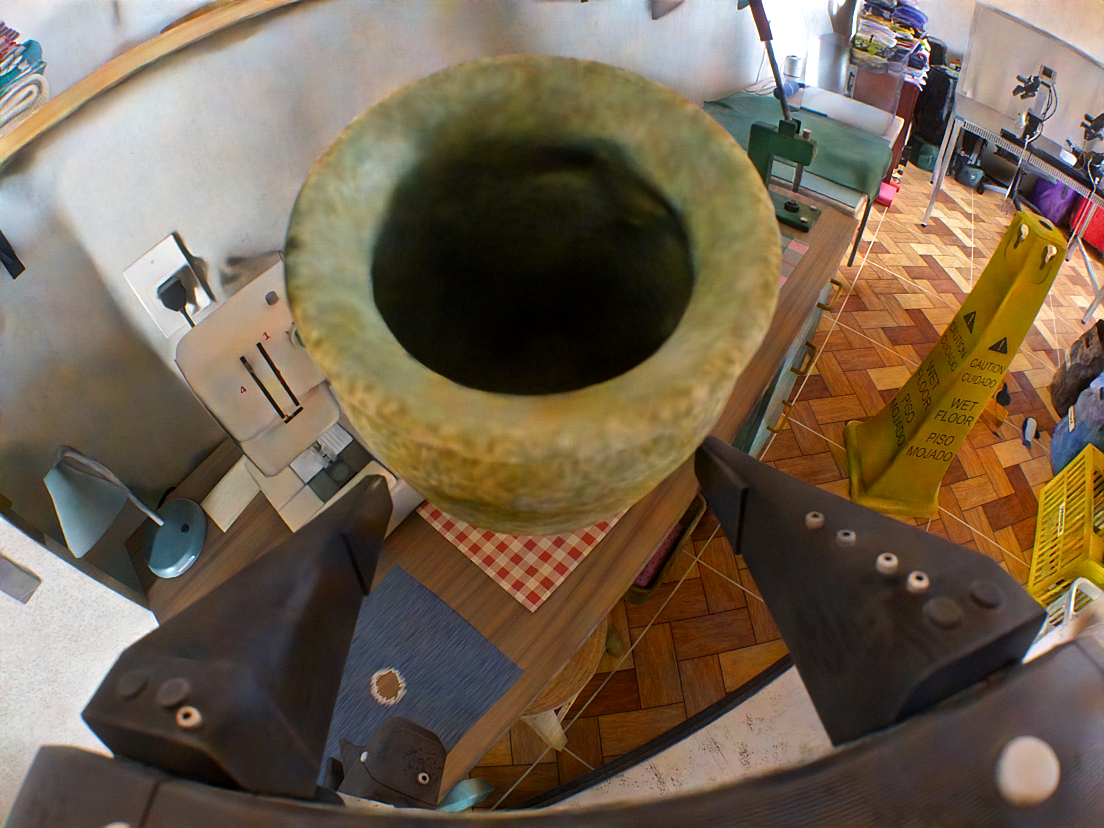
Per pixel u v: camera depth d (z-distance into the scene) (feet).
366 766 0.608
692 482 1.805
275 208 1.927
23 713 1.027
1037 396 4.715
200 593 1.632
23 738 1.015
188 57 1.217
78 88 0.674
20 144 0.614
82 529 1.015
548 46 2.596
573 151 0.266
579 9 2.572
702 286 0.209
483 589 1.621
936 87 7.364
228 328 1.116
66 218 1.154
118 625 1.466
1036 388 4.796
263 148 1.717
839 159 3.516
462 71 0.214
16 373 1.195
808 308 2.338
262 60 1.469
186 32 0.828
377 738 0.654
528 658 1.469
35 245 1.085
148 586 1.645
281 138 1.758
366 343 0.185
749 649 3.569
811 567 0.192
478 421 0.167
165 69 1.173
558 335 0.562
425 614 1.570
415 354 0.428
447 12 1.969
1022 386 4.842
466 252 0.392
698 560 4.092
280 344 1.147
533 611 1.553
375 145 0.211
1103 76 3.679
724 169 0.205
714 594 3.892
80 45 0.838
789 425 4.843
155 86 1.183
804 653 0.196
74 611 1.257
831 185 3.234
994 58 5.426
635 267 0.378
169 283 1.610
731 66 4.480
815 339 5.559
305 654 0.194
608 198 0.325
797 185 2.707
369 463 1.629
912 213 7.497
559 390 0.606
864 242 6.839
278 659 0.171
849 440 4.528
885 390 5.008
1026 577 3.400
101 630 1.389
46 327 1.257
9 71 0.500
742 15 4.081
